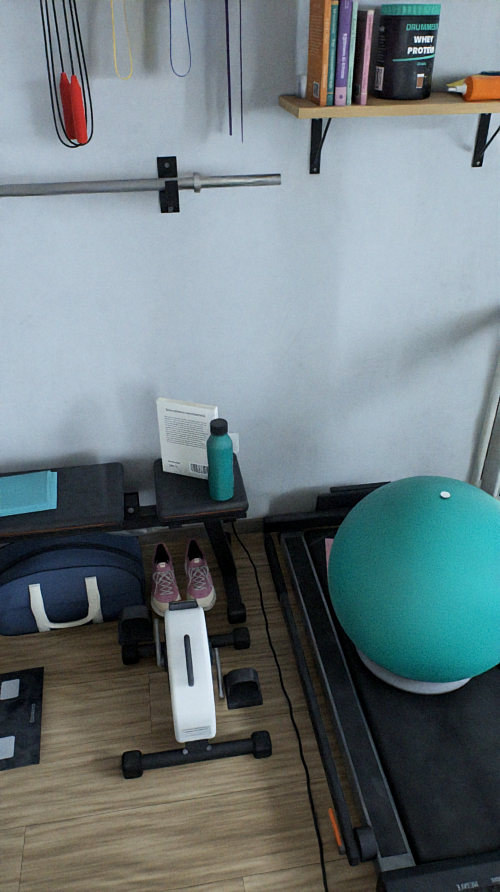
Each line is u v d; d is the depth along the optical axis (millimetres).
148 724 1803
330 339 2068
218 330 1991
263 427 2210
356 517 1707
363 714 1729
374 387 2193
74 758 1724
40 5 1428
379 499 1692
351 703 1754
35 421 2061
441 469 2438
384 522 1616
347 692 1782
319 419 2228
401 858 1440
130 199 1745
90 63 1563
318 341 2065
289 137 1724
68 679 1923
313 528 2463
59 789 1657
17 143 1631
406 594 1529
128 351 1982
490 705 1757
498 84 1544
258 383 2114
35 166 1666
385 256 1947
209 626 2082
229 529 2422
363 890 1467
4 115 1594
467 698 1775
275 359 2076
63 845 1547
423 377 2202
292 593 2196
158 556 2278
